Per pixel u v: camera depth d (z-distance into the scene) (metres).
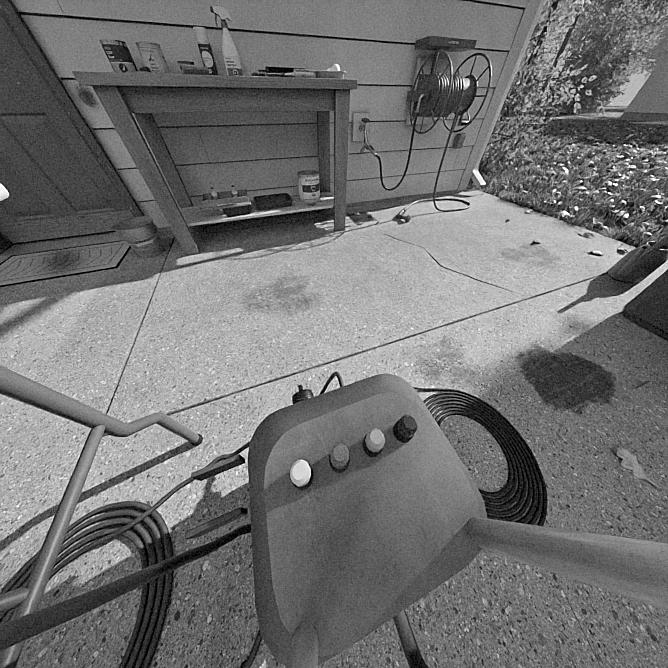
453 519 0.214
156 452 0.654
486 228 1.799
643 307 0.986
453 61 1.650
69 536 0.521
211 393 0.785
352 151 1.818
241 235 1.701
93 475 0.614
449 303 1.135
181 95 1.022
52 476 0.612
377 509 0.219
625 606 0.456
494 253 1.505
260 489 0.236
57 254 1.479
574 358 0.893
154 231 1.421
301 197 1.663
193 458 0.643
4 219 1.459
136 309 1.100
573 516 0.554
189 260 1.436
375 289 1.218
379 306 1.118
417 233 1.730
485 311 1.094
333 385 0.808
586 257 1.468
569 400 0.768
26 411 0.739
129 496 0.581
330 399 0.319
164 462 0.636
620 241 1.672
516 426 0.707
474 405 0.747
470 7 1.483
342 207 1.632
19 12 0.980
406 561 0.195
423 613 0.449
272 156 1.651
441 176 2.276
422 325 1.024
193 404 0.758
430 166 2.154
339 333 0.988
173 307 1.111
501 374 0.841
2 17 0.969
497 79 1.836
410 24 1.434
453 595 0.466
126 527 0.521
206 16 1.146
